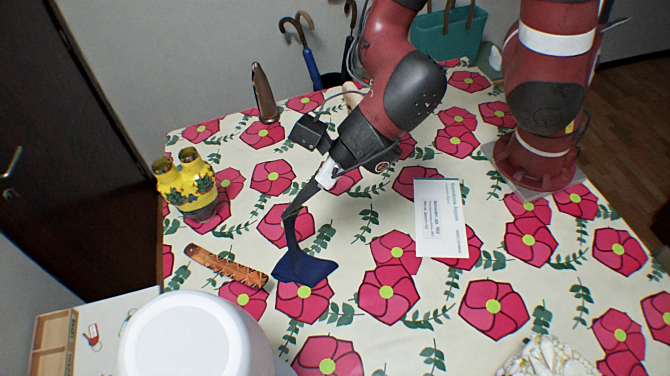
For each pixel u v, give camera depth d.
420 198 0.872
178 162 1.041
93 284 1.198
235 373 0.337
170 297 0.368
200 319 0.362
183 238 0.863
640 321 0.618
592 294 0.671
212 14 1.609
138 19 1.516
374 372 0.632
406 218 0.843
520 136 0.822
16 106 0.983
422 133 1.022
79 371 0.730
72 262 1.109
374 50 0.579
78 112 1.402
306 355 0.663
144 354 0.328
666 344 0.579
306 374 0.640
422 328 0.675
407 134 1.024
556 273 0.713
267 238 0.843
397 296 0.723
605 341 0.607
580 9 0.404
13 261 0.825
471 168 0.922
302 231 0.847
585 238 0.756
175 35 1.624
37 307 0.867
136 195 1.827
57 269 0.996
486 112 1.057
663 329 0.598
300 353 0.666
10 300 0.771
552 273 0.714
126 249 1.546
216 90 1.895
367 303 0.720
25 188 0.956
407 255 0.781
